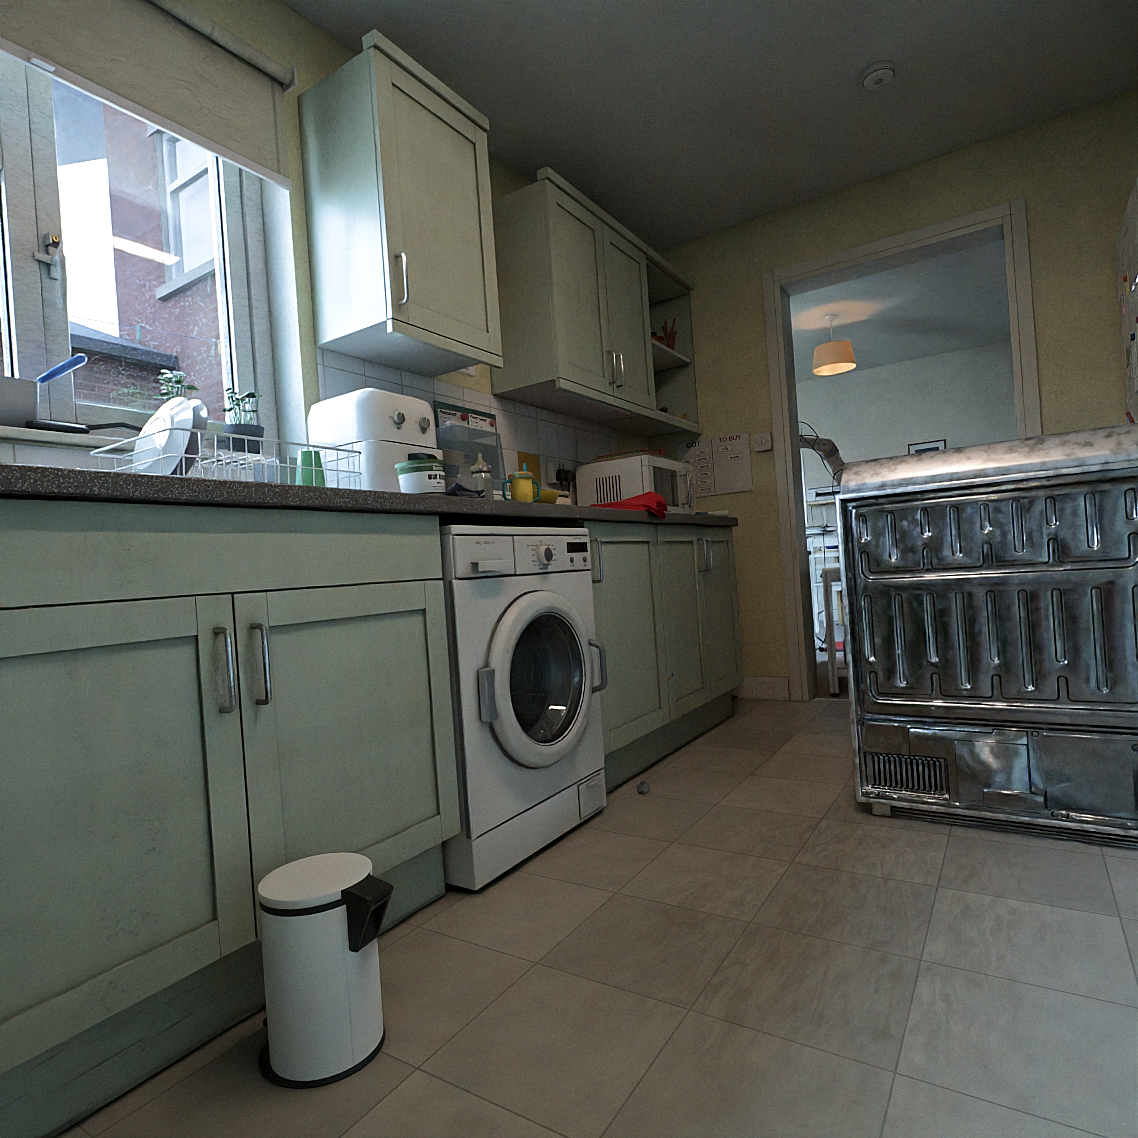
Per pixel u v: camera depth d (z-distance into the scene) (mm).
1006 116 2753
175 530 1069
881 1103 907
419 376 2340
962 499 1730
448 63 2260
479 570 1587
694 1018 1102
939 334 6052
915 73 2465
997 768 1700
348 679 1335
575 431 3164
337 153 1915
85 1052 983
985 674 1717
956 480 1735
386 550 1424
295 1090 1005
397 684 1438
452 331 2026
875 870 1565
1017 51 2390
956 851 1633
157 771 1034
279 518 1221
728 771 2371
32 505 915
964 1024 1045
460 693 1563
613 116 2585
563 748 1813
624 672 2254
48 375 1484
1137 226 2221
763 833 1819
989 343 6436
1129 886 1416
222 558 1130
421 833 1460
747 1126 886
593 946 1333
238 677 1143
